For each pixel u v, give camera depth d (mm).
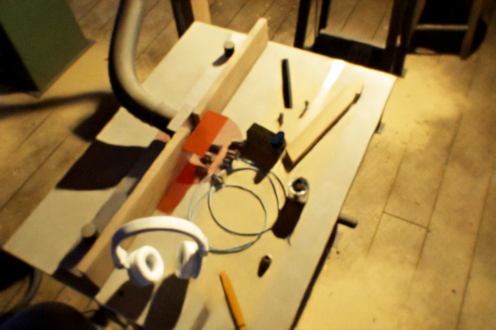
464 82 2286
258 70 1157
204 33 1260
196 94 1105
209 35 1253
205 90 1111
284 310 794
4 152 2216
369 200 1923
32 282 1808
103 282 836
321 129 1006
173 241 887
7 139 2264
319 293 1699
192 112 967
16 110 2381
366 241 1813
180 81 1153
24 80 2425
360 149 988
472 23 2210
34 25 2253
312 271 832
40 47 2335
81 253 873
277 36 2597
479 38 2471
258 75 1146
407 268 1736
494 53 2394
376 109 1053
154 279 798
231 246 871
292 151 975
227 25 2691
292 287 817
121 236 704
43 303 1383
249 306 802
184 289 829
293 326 1634
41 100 2418
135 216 861
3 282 1815
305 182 896
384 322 1621
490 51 2405
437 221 1843
